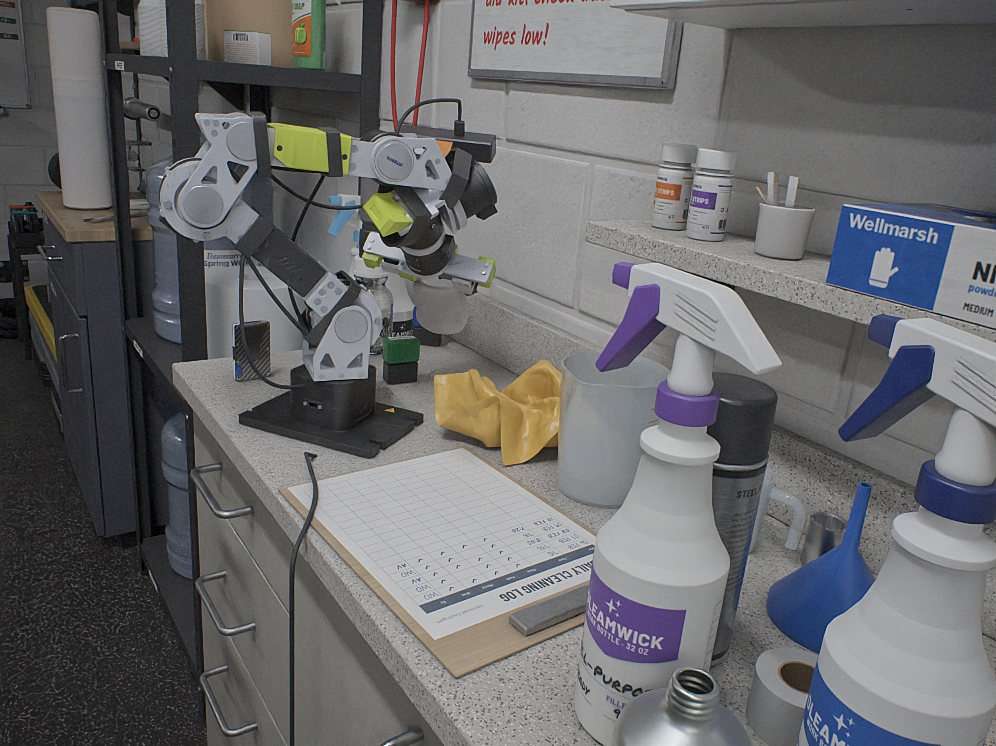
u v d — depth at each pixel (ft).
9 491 8.224
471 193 2.996
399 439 3.082
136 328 6.207
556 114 3.522
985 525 2.158
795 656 1.834
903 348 1.291
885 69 2.296
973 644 1.279
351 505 2.548
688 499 1.542
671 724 1.380
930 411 2.306
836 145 2.448
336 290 2.886
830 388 2.561
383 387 3.594
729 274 2.302
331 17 5.317
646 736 1.384
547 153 3.629
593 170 3.388
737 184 2.786
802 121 2.534
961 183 2.161
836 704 1.352
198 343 4.706
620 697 1.637
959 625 1.265
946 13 1.926
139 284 6.713
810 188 2.542
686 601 1.546
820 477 2.554
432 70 4.340
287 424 3.043
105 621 6.447
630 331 1.579
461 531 2.453
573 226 3.518
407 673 1.907
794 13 2.169
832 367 2.546
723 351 1.431
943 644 1.266
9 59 13.503
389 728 2.251
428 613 2.058
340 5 5.212
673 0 2.230
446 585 2.180
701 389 1.504
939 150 2.199
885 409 1.329
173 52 4.163
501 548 2.381
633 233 2.609
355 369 3.004
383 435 3.021
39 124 14.074
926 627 1.272
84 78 6.798
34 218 11.375
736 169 2.765
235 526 3.385
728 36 2.733
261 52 4.691
